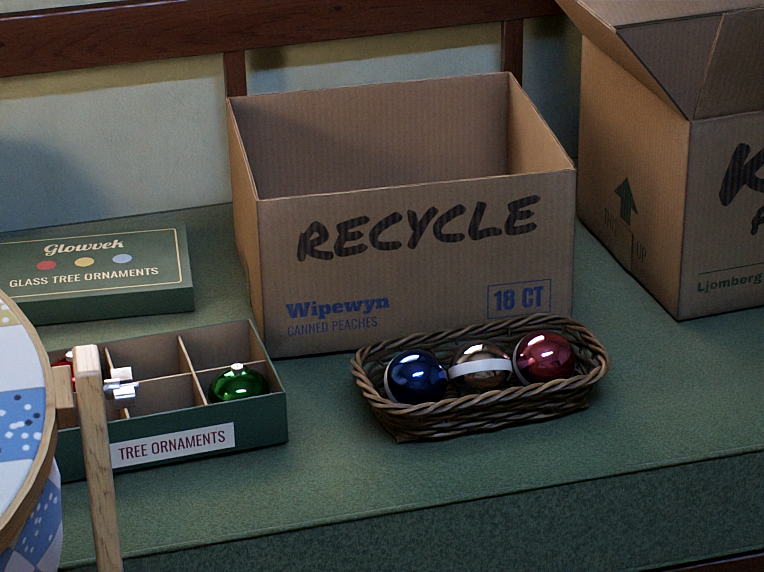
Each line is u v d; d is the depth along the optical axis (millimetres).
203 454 1860
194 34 2332
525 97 2175
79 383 1322
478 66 2523
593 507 1882
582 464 1868
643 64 1924
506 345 1989
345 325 2029
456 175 2300
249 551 1796
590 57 2204
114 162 2451
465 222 1995
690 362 2014
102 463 1358
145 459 1842
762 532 1958
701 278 2069
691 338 2060
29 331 1371
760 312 2109
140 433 1827
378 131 2251
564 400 1892
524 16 2439
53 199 2454
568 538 1893
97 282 2136
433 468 1847
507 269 2034
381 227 1979
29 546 1335
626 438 1890
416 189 1964
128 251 2205
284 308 2004
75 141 2423
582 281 2191
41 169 2429
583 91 2244
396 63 2489
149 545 1770
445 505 1832
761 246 2075
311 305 2009
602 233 2260
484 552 1873
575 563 1911
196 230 2336
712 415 1917
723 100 1957
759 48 1913
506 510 1855
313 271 1989
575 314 2119
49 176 2437
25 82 2367
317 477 1834
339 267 1992
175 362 1989
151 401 1908
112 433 1817
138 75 2402
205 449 1858
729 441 1902
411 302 2031
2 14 2272
